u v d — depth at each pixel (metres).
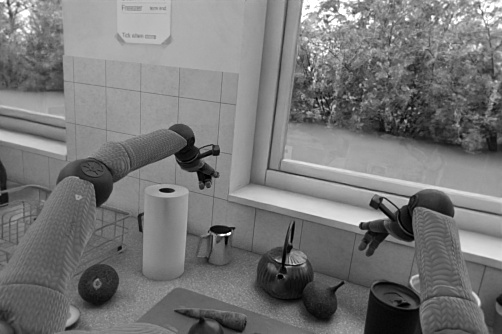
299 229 1.079
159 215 0.917
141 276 0.975
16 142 1.546
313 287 0.868
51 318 0.458
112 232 1.209
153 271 0.958
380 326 0.625
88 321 0.792
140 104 1.232
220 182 1.161
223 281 0.987
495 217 1.012
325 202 1.164
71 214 0.567
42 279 0.482
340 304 0.937
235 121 1.110
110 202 1.378
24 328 0.431
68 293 0.879
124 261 1.041
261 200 1.124
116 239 1.164
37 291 0.461
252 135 1.247
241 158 1.201
